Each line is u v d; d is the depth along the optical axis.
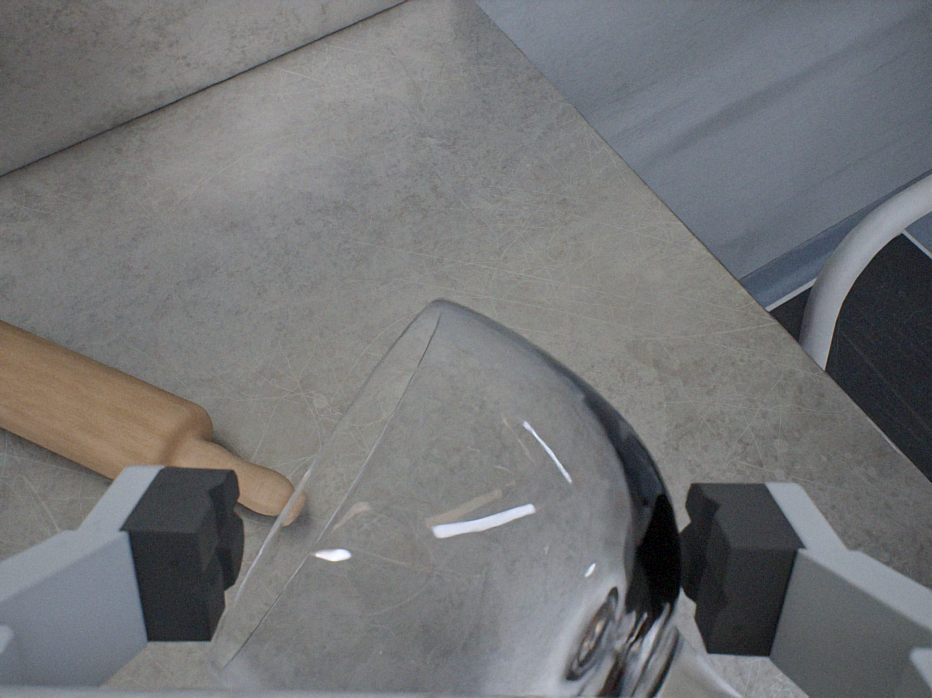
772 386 0.339
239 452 0.337
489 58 0.445
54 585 0.085
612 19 0.621
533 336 0.357
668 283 0.367
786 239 1.258
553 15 0.582
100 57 0.399
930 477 0.762
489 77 0.438
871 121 1.065
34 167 0.423
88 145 0.429
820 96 0.924
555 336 0.356
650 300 0.363
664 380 0.343
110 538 0.090
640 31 0.651
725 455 0.325
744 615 0.098
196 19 0.410
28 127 0.408
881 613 0.084
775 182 1.052
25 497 0.333
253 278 0.381
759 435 0.328
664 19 0.656
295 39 0.452
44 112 0.406
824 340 0.537
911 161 1.287
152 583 0.096
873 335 0.839
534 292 0.368
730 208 1.040
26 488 0.335
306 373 0.354
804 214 1.211
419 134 0.420
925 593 0.085
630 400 0.339
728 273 0.368
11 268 0.391
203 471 0.105
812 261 1.415
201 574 0.095
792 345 0.348
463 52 0.449
